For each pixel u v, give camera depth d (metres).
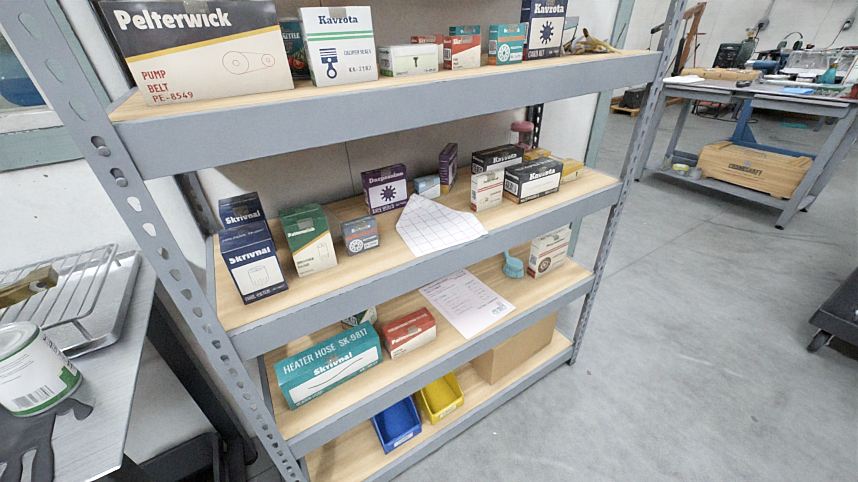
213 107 0.432
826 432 1.220
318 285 0.670
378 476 1.055
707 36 5.265
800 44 4.307
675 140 3.136
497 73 0.612
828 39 4.254
